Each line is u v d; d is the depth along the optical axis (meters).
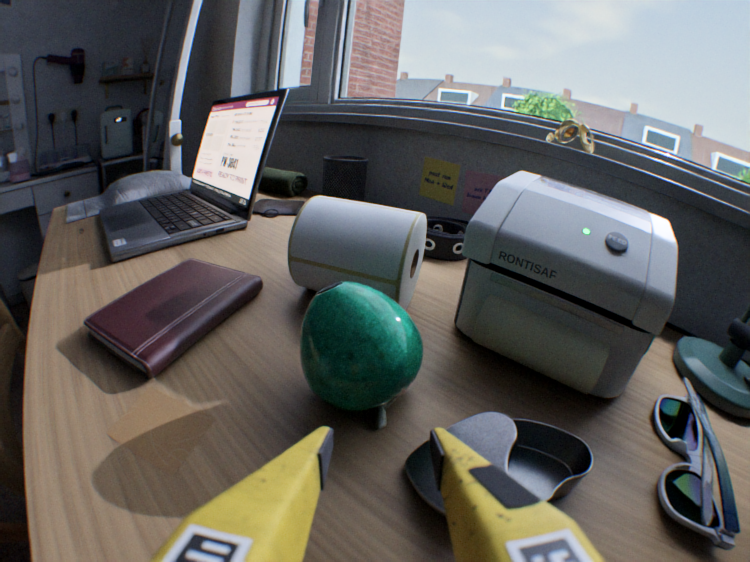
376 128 0.641
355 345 0.168
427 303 0.337
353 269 0.275
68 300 0.260
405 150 0.613
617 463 0.161
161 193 0.637
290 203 0.610
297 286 0.343
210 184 0.581
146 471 0.135
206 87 1.104
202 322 0.244
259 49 0.968
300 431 0.185
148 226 0.430
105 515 0.104
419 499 0.150
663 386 0.227
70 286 0.284
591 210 0.229
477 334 0.249
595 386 0.213
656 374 0.243
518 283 0.236
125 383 0.188
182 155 1.442
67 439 0.133
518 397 0.223
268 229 0.492
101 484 0.118
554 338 0.214
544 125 0.515
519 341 0.227
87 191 1.214
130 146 1.372
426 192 0.611
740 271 0.275
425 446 0.170
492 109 0.584
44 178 1.001
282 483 0.075
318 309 0.182
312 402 0.207
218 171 0.561
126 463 0.135
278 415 0.193
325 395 0.177
